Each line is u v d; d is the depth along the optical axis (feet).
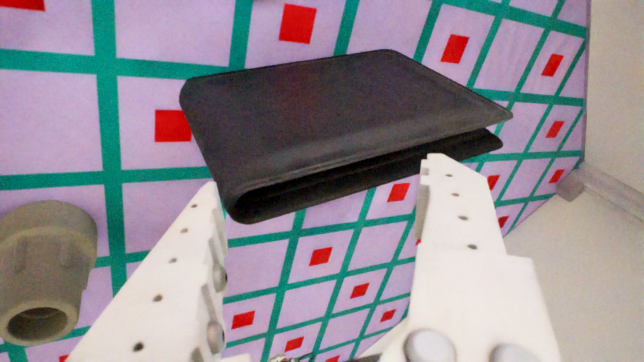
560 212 1.300
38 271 0.470
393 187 0.904
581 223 1.250
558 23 0.849
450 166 0.345
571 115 1.095
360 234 0.947
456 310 0.165
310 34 0.598
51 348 0.707
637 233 1.159
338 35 0.620
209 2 0.507
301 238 0.855
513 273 0.181
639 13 0.781
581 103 1.084
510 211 1.255
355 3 0.603
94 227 0.592
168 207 0.654
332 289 1.028
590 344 1.062
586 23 0.894
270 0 0.542
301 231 0.842
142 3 0.473
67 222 0.537
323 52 0.625
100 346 0.193
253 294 0.888
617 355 1.021
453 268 0.185
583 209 1.271
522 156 1.095
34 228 0.507
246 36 0.555
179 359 0.184
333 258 0.952
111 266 0.668
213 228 0.281
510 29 0.791
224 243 0.326
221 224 0.320
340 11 0.599
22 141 0.497
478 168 1.025
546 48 0.878
